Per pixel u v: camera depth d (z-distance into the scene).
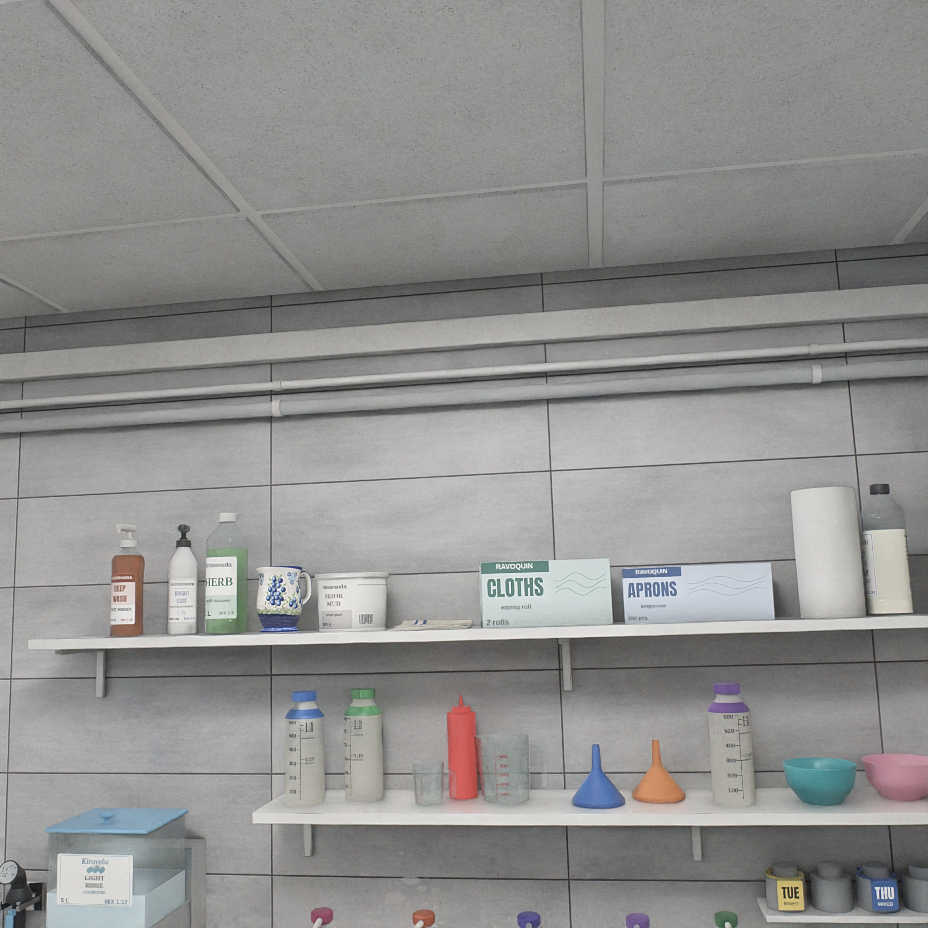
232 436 1.966
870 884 1.576
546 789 1.763
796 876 1.611
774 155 1.415
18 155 1.341
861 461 1.762
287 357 1.939
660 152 1.397
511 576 1.655
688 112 1.283
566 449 1.852
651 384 1.796
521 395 1.834
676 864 1.708
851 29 1.099
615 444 1.839
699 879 1.698
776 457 1.787
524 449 1.865
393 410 1.920
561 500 1.839
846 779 1.525
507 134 1.330
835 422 1.780
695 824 1.517
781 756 1.707
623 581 1.641
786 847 1.683
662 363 1.812
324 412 1.904
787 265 1.838
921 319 1.783
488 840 1.766
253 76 1.163
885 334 1.789
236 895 1.824
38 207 1.515
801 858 1.677
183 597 1.820
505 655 1.812
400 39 1.097
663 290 1.869
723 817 1.512
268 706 1.869
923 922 1.537
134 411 1.961
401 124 1.293
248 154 1.364
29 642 1.744
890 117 1.308
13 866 1.814
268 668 1.881
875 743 1.686
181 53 1.109
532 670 1.800
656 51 1.136
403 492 1.891
